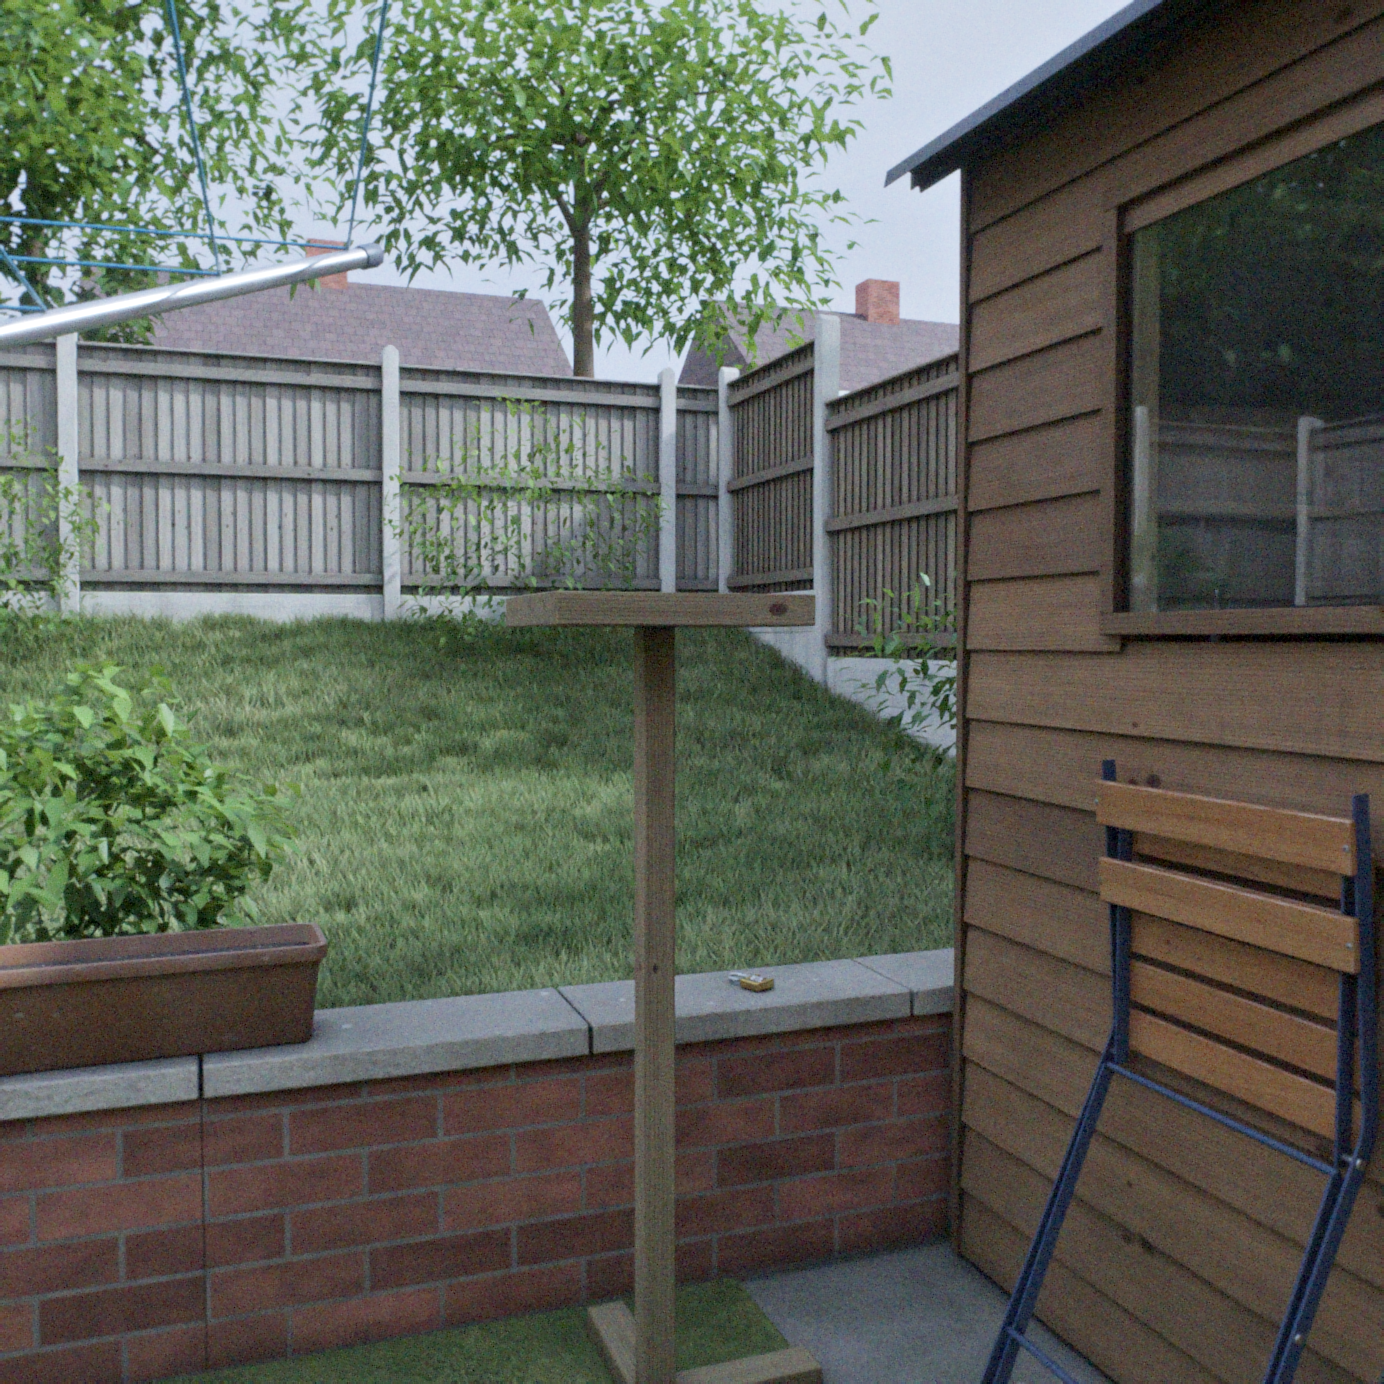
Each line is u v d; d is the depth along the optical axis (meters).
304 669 6.916
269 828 4.280
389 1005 2.079
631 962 2.807
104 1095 1.738
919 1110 2.214
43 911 3.223
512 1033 1.937
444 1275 1.931
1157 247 1.743
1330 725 1.422
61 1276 1.744
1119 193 1.722
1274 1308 1.504
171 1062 1.793
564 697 6.781
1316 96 1.407
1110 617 1.753
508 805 4.783
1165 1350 1.690
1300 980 1.446
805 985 2.203
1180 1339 1.654
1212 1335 1.603
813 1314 1.981
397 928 3.104
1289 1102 1.462
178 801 2.535
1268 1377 1.341
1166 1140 1.680
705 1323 1.954
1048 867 1.916
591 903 3.542
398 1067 1.877
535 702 6.772
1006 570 2.009
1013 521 2.000
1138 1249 1.740
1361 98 1.369
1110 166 1.771
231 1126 1.816
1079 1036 1.849
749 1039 2.096
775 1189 2.122
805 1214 2.143
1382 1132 1.363
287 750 5.731
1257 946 1.514
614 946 2.998
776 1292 2.048
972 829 2.115
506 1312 1.967
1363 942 1.346
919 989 2.183
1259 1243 1.532
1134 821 1.652
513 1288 1.970
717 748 6.141
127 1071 1.755
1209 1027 1.582
